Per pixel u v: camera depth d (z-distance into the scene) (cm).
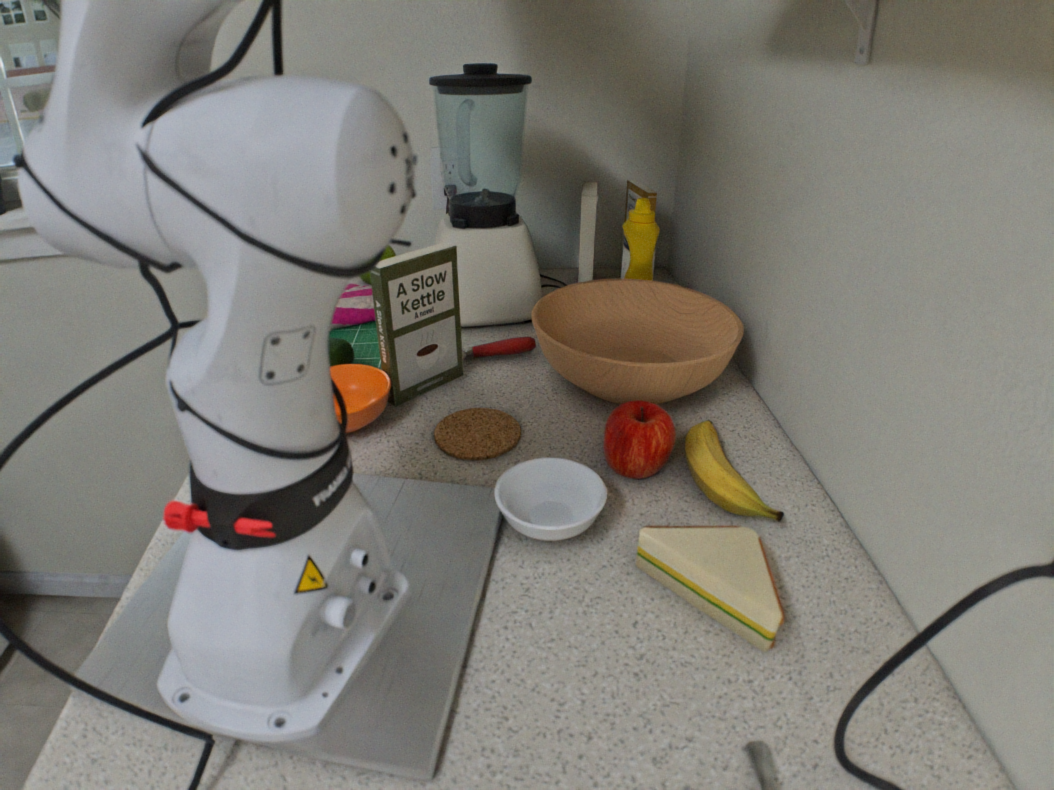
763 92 75.1
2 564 146.9
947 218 44.2
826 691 43.7
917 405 49.5
